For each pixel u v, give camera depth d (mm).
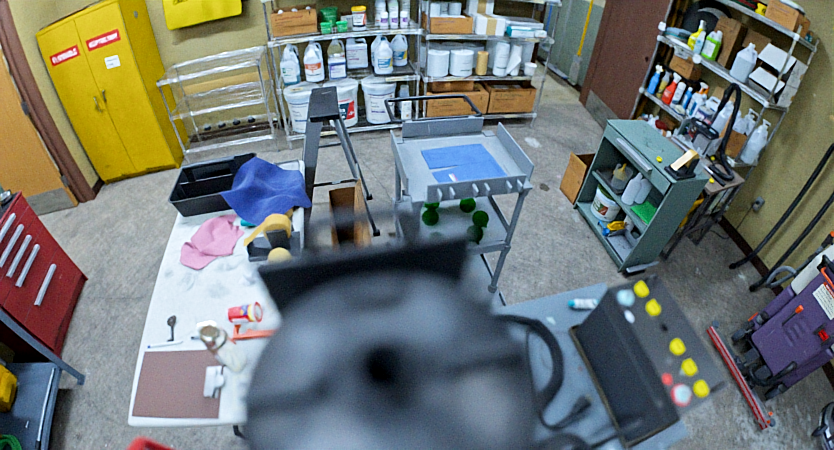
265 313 1064
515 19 2836
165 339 959
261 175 1443
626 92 3072
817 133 1483
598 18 3563
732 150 1980
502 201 2619
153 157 2639
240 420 250
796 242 1741
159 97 2441
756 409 1346
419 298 327
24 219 1297
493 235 1591
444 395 255
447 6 2657
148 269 2020
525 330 905
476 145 1485
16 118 1638
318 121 1649
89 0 1779
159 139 2544
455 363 253
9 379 1030
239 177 1409
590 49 3876
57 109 1933
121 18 1739
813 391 1403
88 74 1904
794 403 1382
